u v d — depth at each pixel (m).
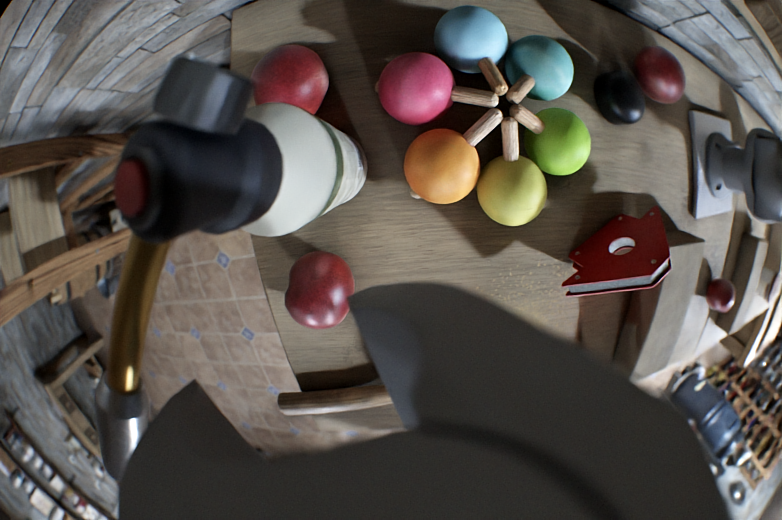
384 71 0.155
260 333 1.344
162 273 1.194
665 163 0.208
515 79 0.164
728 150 0.149
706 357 1.651
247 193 0.070
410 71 0.144
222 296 1.253
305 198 0.105
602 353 0.316
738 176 0.142
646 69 0.138
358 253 0.256
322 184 0.107
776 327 0.363
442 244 0.253
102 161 0.390
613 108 0.172
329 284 0.208
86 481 0.826
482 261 0.260
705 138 0.175
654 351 0.259
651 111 0.185
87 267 0.241
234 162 0.061
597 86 0.176
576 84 0.186
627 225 0.215
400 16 0.167
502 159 0.184
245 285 1.228
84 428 0.926
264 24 0.160
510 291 0.273
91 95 0.139
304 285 0.204
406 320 0.053
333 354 0.303
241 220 0.075
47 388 0.650
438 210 0.240
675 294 0.224
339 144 0.125
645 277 0.164
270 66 0.135
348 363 0.308
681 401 1.469
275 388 1.511
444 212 0.241
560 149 0.166
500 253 0.257
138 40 0.116
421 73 0.144
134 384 0.053
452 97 0.162
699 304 0.293
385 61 0.186
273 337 1.351
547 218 0.242
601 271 0.204
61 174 0.189
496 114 0.154
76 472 0.755
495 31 0.130
